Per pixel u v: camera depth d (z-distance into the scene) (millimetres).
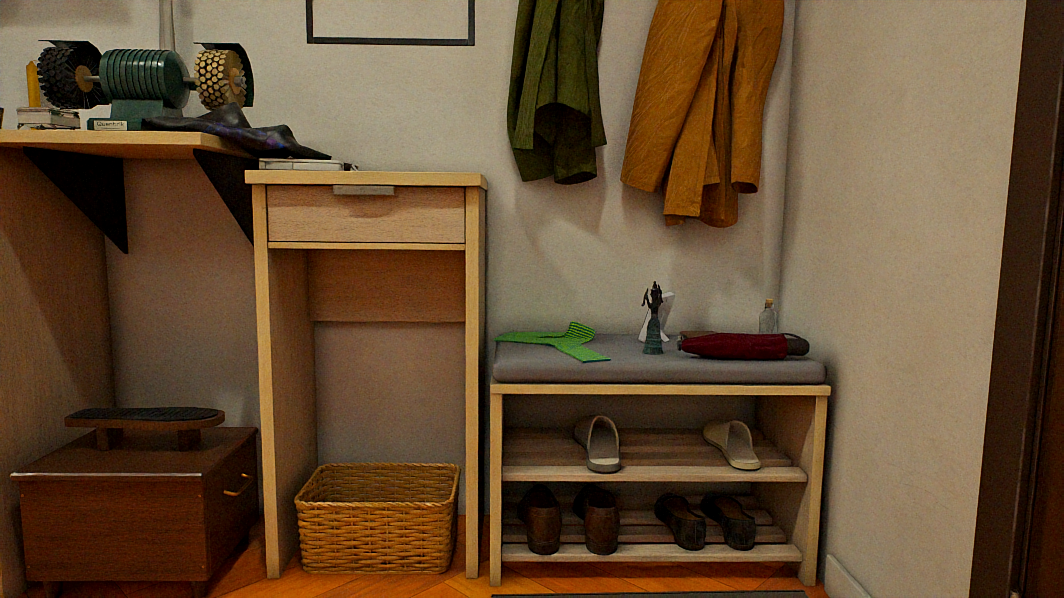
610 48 1584
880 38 1209
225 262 1628
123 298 1633
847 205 1324
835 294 1370
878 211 1211
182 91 1403
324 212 1325
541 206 1626
